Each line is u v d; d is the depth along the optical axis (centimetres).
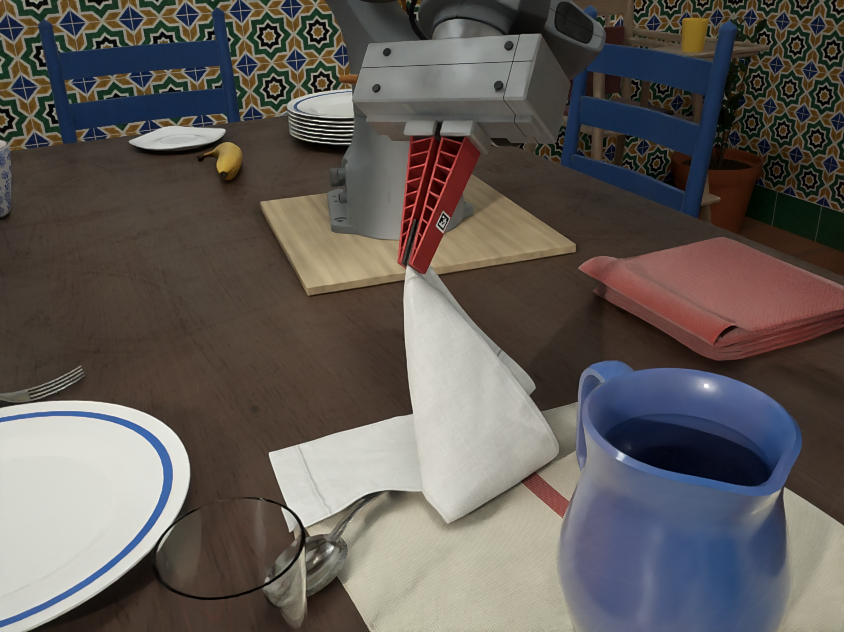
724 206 297.0
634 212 109.2
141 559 52.2
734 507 35.4
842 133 282.5
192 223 110.6
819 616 46.3
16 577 50.4
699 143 142.5
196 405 68.7
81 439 62.2
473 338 56.4
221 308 85.9
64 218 114.1
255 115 247.5
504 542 52.5
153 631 46.8
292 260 94.5
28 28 213.2
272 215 108.9
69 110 178.3
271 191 122.6
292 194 121.0
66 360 76.6
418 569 50.5
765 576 38.1
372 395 69.3
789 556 40.0
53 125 224.3
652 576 37.9
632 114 160.2
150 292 90.2
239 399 69.4
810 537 52.0
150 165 138.0
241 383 71.8
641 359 73.4
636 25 295.6
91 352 77.9
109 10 219.8
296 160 138.1
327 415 66.7
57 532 54.0
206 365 74.9
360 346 77.3
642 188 160.0
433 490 54.4
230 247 102.0
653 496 36.7
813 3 281.8
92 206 118.7
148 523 52.6
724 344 70.9
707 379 43.2
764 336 73.2
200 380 72.4
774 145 309.2
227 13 233.2
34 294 90.6
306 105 149.8
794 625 45.8
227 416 67.0
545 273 91.6
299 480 58.5
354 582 49.7
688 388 43.7
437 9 58.0
